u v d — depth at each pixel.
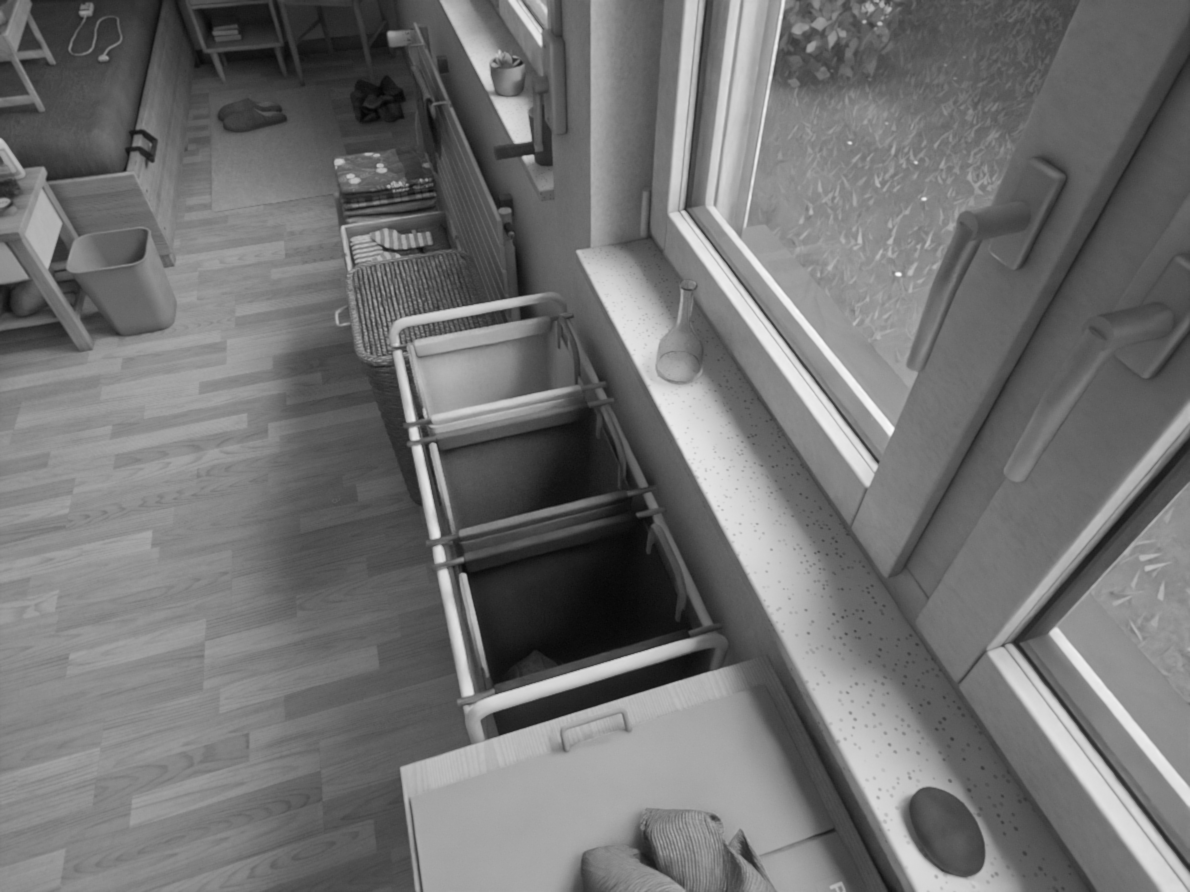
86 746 1.646
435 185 2.435
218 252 2.956
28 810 1.557
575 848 0.729
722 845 0.674
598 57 1.079
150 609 1.876
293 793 1.582
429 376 1.466
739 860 0.660
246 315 2.686
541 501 1.443
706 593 1.109
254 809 1.560
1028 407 0.582
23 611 1.869
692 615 1.206
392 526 2.057
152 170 2.812
